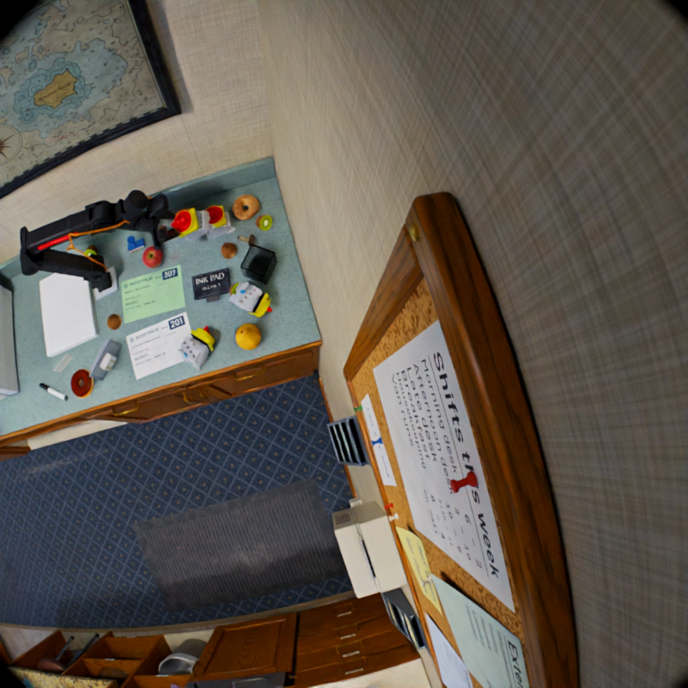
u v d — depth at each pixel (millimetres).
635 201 84
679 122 60
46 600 1756
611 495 123
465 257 178
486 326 173
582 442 137
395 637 1347
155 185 1178
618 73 70
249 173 1280
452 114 160
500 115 128
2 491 1855
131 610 1833
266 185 1348
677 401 86
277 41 547
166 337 1232
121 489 1967
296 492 2052
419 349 264
